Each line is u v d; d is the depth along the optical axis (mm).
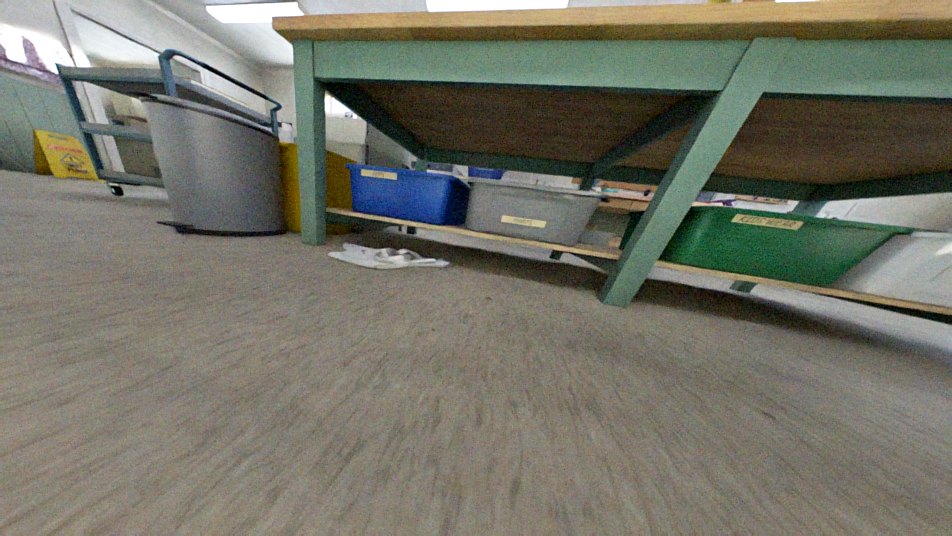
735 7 354
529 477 156
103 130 1078
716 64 403
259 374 208
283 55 2683
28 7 1674
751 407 266
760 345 465
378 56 529
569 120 755
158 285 342
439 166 2402
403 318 354
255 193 725
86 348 208
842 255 509
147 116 569
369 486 138
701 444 204
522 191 621
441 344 299
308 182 682
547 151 1088
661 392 268
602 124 749
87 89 1975
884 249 522
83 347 209
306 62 567
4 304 250
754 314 724
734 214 527
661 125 623
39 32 1734
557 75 462
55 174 1765
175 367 202
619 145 885
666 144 824
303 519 120
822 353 473
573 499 147
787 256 534
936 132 545
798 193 1015
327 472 142
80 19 2576
